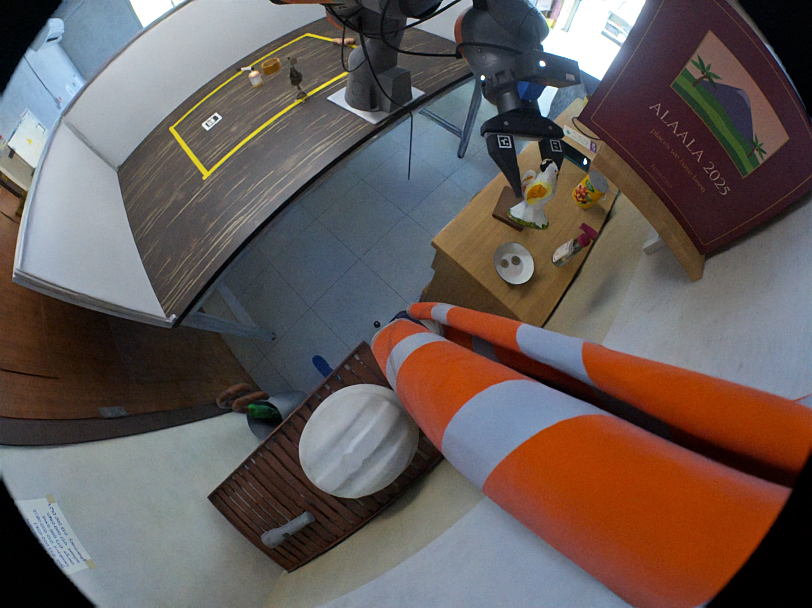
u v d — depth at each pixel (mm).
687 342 168
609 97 176
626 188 217
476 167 1759
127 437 391
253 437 942
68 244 336
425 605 149
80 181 474
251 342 1453
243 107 905
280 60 1006
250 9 796
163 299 691
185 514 366
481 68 295
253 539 423
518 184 324
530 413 117
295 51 1026
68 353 337
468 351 234
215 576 258
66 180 376
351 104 852
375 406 448
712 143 107
